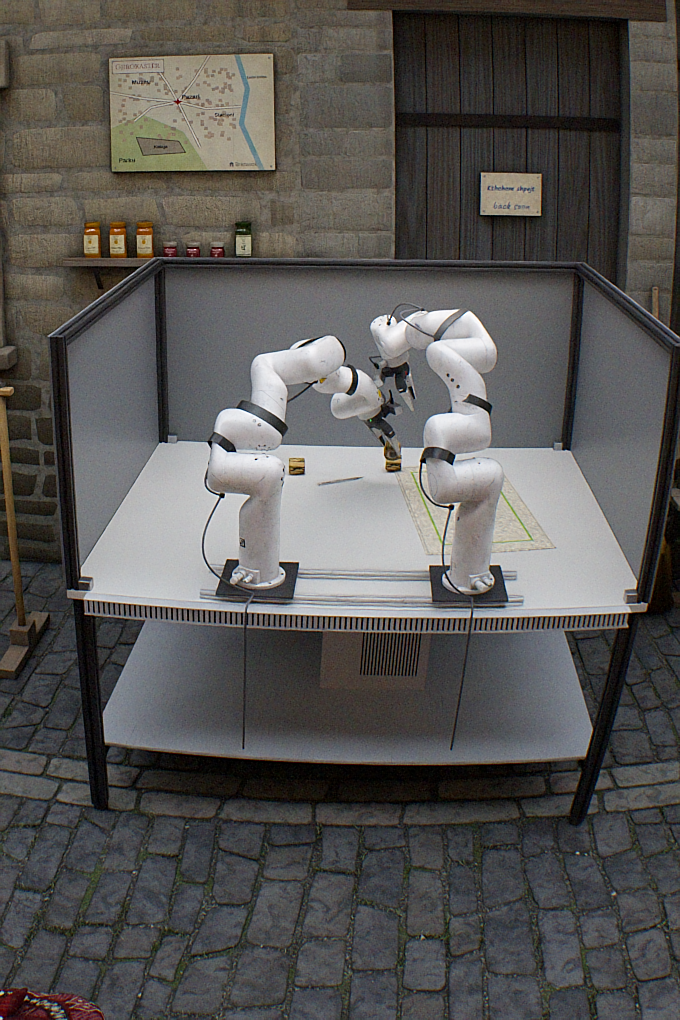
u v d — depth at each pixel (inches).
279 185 135.41
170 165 136.67
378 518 99.80
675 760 88.38
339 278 118.71
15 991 50.29
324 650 99.30
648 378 82.26
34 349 146.51
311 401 122.24
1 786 95.31
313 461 117.63
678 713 97.30
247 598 83.30
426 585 84.09
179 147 135.98
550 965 61.72
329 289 119.21
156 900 77.18
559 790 87.81
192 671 105.04
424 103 134.73
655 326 78.05
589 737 84.30
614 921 65.35
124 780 97.06
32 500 151.39
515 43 130.62
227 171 136.45
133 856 84.00
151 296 120.82
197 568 90.25
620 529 87.95
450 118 134.12
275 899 76.66
